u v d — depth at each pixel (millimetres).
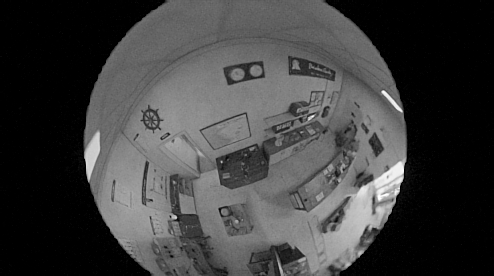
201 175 3205
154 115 1004
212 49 690
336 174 1411
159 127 1220
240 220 1600
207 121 1597
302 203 1460
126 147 692
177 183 2148
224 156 2493
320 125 2529
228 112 1608
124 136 631
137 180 841
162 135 1371
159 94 821
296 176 2599
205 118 1536
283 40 625
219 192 2733
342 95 1735
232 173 2164
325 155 2701
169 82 789
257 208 2254
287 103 1812
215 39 458
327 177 1517
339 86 1559
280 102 1749
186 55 572
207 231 1808
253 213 2171
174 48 233
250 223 1838
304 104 1723
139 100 595
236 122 1807
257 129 2168
